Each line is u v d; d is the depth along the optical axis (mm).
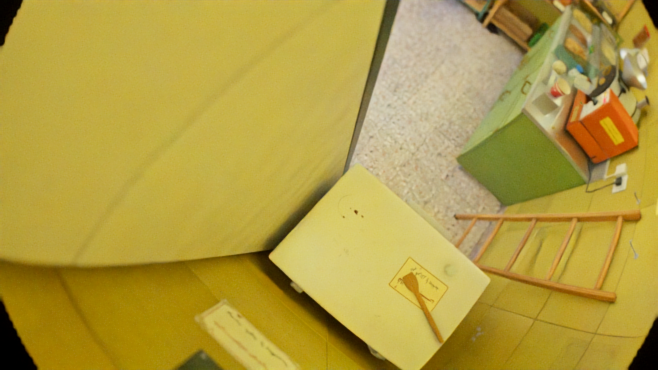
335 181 1333
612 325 401
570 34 1127
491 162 1521
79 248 184
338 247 906
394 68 2081
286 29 238
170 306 336
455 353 1037
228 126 282
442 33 2208
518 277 910
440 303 862
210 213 400
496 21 2105
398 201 951
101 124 143
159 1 120
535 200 1407
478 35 2232
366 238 916
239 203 476
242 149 345
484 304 1155
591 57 1101
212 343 340
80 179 150
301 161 609
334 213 935
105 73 122
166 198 272
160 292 343
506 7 2036
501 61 2163
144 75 150
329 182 1194
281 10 212
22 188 98
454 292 872
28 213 110
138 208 238
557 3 1438
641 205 544
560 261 871
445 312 854
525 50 2230
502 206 1789
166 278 391
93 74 115
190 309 374
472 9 2331
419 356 812
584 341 476
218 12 163
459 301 864
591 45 1129
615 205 712
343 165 1166
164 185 254
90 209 176
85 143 139
